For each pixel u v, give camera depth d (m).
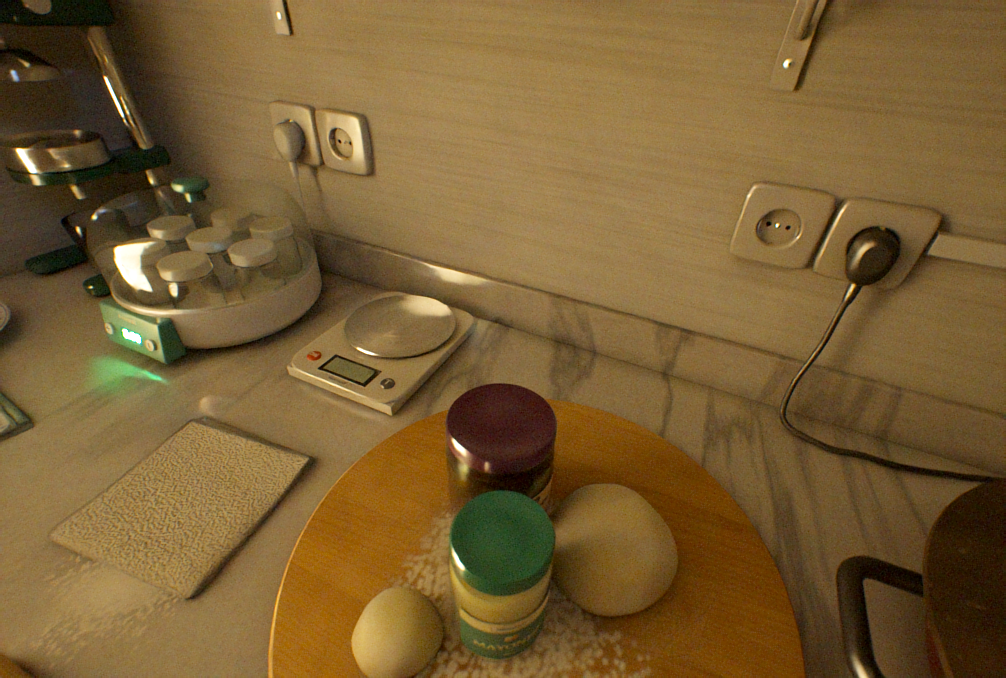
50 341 0.624
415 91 0.577
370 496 0.441
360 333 0.621
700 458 0.519
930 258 0.451
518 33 0.494
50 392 0.550
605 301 0.627
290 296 0.636
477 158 0.592
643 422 0.559
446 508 0.435
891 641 0.376
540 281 0.653
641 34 0.450
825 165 0.445
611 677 0.332
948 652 0.280
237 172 0.787
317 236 0.770
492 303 0.692
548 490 0.378
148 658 0.342
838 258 0.471
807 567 0.422
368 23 0.556
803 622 0.384
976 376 0.489
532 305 0.664
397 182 0.663
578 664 0.338
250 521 0.423
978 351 0.476
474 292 0.695
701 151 0.483
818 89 0.418
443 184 0.633
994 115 0.383
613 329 0.629
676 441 0.537
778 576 0.397
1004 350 0.467
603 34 0.463
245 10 0.615
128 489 0.441
